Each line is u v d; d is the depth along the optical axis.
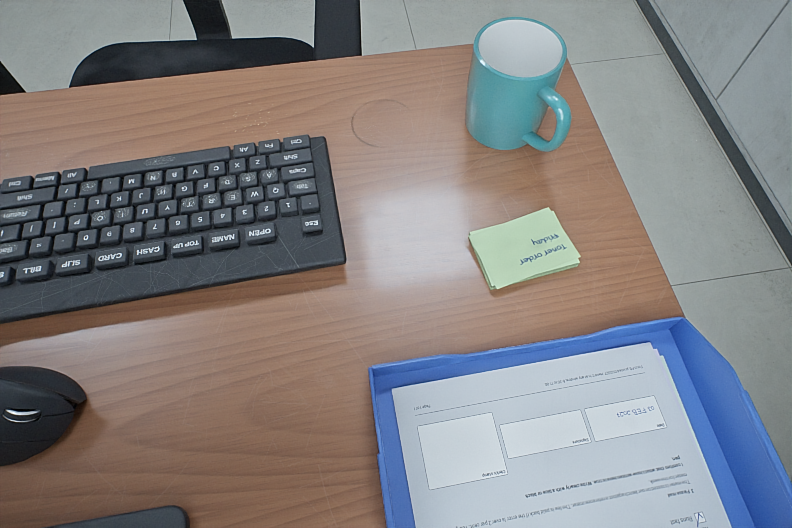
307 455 0.378
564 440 0.375
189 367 0.409
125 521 0.345
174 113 0.536
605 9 1.787
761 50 1.299
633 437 0.377
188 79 0.559
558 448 0.373
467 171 0.502
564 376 0.398
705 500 0.357
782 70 1.246
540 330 0.425
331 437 0.384
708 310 1.257
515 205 0.483
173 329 0.424
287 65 0.570
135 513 0.348
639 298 0.439
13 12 1.764
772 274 1.304
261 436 0.385
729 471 0.369
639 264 0.455
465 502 0.356
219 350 0.416
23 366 0.404
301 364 0.411
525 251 0.450
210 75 0.562
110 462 0.375
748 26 1.328
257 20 1.751
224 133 0.523
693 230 1.364
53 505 0.362
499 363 0.406
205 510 0.361
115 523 0.344
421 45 1.696
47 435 0.371
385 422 0.384
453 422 0.381
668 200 1.409
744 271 1.308
